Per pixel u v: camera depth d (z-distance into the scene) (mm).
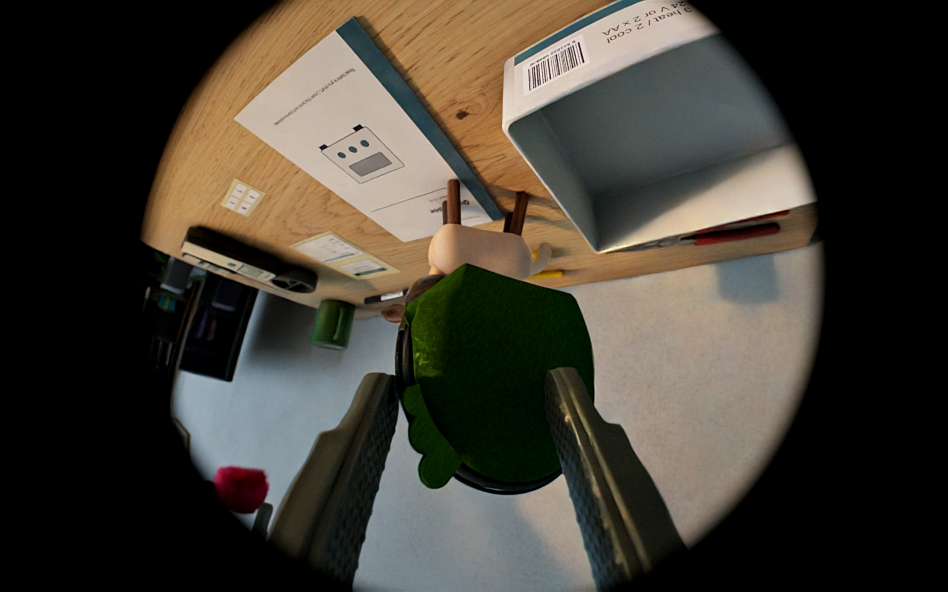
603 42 124
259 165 259
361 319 790
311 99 195
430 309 124
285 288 497
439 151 239
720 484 304
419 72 180
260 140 231
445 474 101
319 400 765
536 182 270
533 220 325
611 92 181
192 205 319
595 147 224
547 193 283
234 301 826
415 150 239
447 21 150
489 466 113
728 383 343
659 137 209
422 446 102
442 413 111
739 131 192
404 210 317
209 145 232
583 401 98
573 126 208
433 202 302
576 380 109
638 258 390
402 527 503
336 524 61
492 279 143
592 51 126
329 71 176
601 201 276
